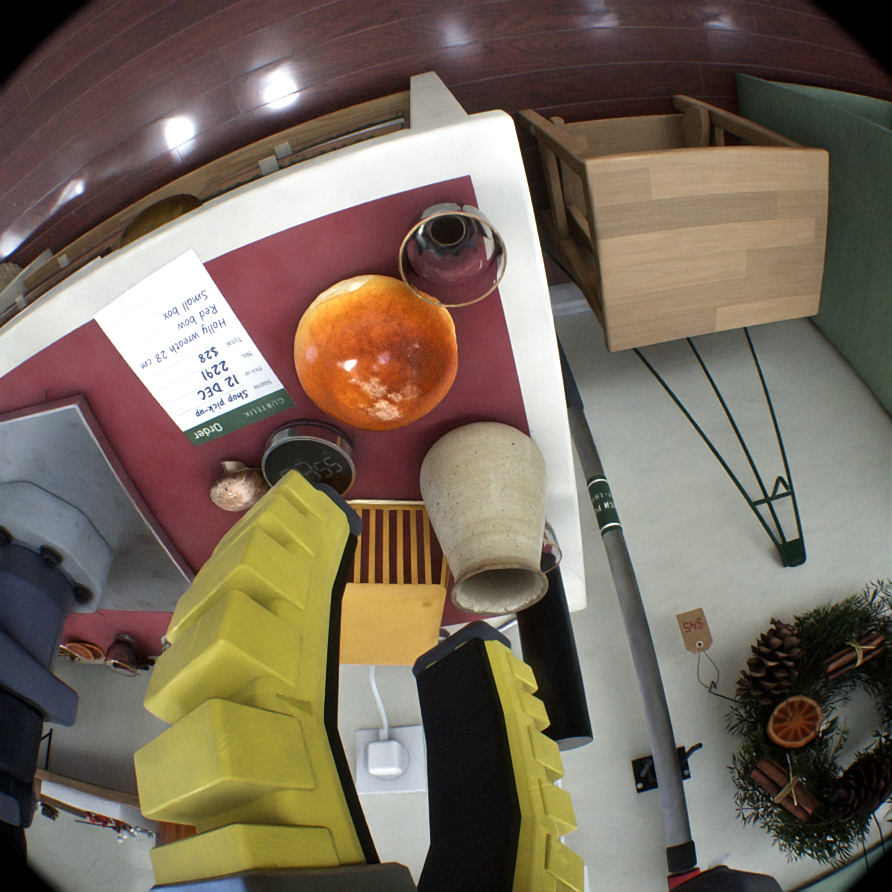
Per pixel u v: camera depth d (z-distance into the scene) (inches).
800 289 24.25
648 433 31.04
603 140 31.96
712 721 19.03
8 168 27.82
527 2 26.21
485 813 3.08
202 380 13.44
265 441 15.21
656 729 17.62
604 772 19.00
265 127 31.99
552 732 14.96
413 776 20.55
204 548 18.71
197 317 12.08
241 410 14.30
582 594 22.70
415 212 10.84
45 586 14.27
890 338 23.59
